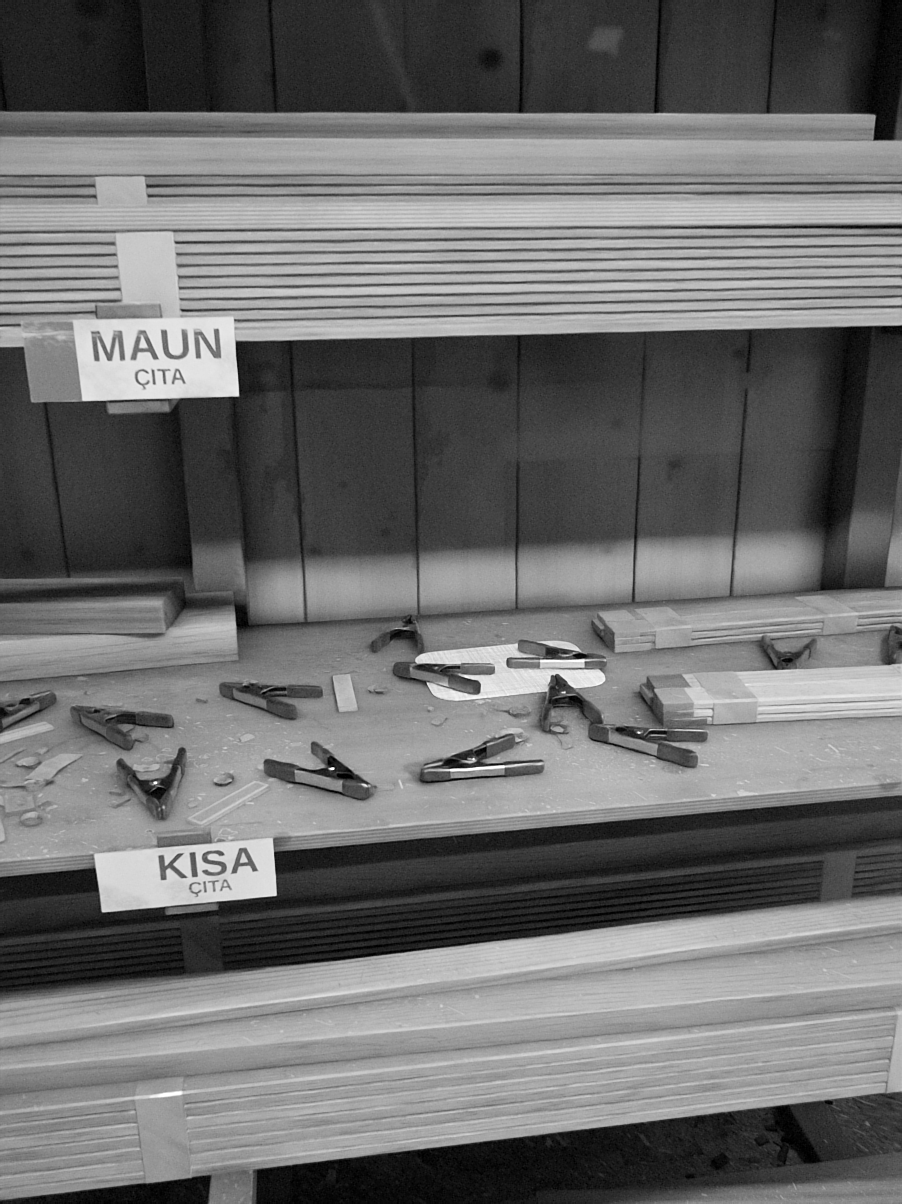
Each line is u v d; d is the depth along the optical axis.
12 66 1.090
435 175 0.959
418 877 1.203
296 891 1.181
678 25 1.173
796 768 0.885
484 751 0.911
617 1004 0.993
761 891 1.270
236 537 1.218
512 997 1.004
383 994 1.001
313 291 0.819
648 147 0.981
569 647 1.160
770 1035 1.008
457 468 1.296
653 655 1.139
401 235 0.816
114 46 1.098
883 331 1.249
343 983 1.004
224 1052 0.949
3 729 0.979
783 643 1.169
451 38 1.144
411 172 0.954
